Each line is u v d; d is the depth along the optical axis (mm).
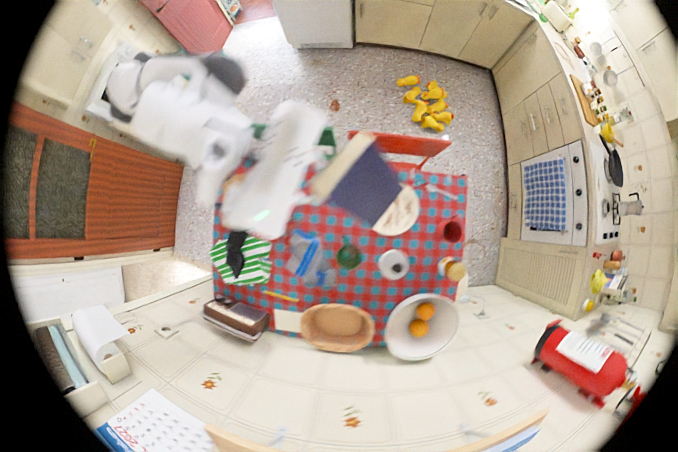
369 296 672
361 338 617
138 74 190
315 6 1049
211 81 228
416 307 660
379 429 255
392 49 1622
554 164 822
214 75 226
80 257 390
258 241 684
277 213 267
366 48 1623
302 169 284
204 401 220
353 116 1537
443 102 1458
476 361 492
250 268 666
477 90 1574
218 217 706
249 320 560
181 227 1442
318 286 677
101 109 457
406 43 1466
